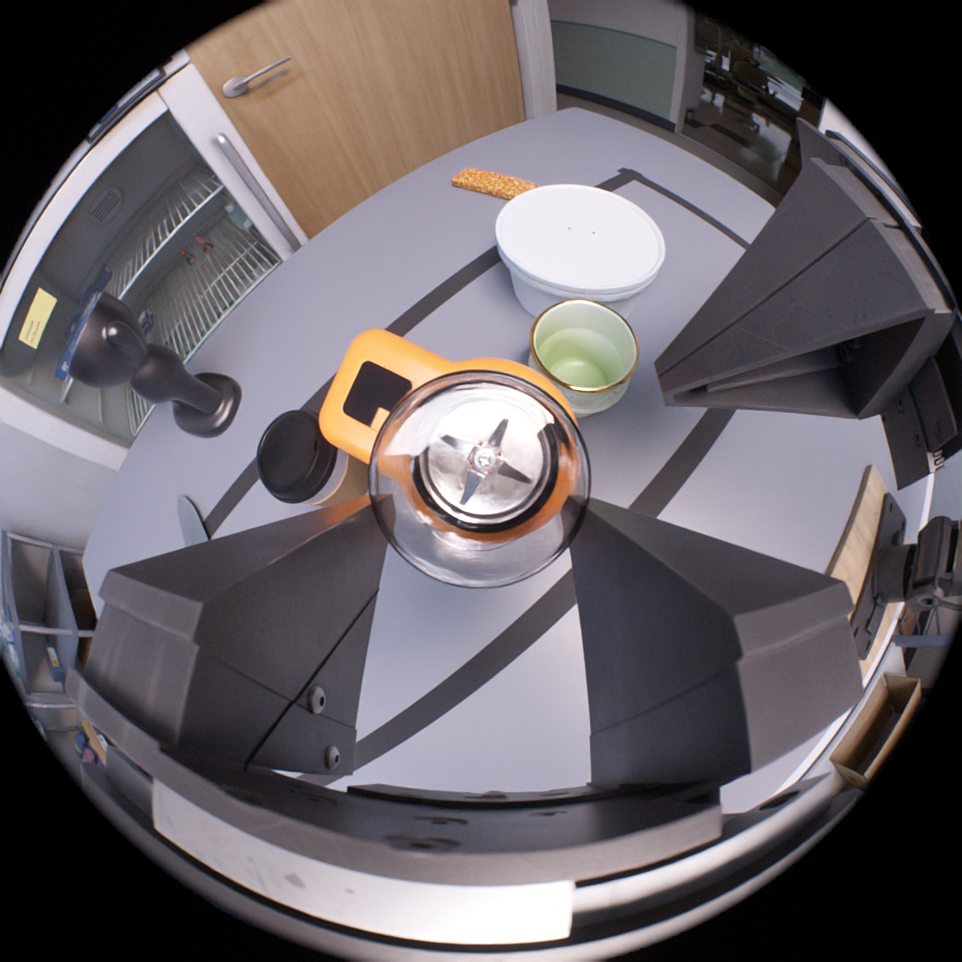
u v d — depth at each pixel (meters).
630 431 0.302
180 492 0.359
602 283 0.257
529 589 0.283
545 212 0.286
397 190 0.434
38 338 0.182
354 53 0.401
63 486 0.727
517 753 0.247
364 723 0.269
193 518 0.335
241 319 0.412
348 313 0.378
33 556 0.606
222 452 0.360
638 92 1.274
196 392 0.320
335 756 0.057
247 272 0.899
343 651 0.074
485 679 0.269
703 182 0.377
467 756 0.251
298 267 0.418
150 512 0.362
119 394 0.541
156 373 0.263
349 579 0.082
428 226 0.399
